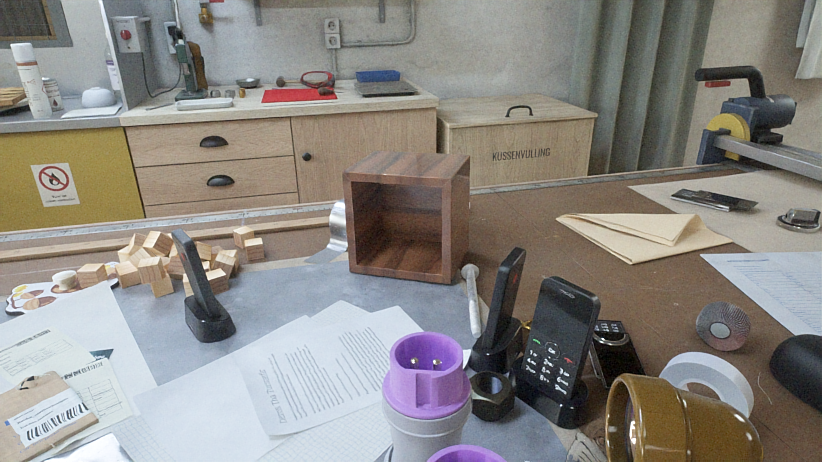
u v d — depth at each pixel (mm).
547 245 834
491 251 818
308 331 622
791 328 618
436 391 306
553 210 970
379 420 491
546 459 448
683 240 831
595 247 825
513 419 490
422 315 653
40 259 822
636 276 738
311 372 554
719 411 223
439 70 2684
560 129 2238
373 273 743
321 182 2132
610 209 969
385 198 818
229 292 713
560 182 1111
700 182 1093
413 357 346
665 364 563
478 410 480
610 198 1021
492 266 773
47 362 580
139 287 731
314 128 2040
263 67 2490
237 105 2004
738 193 1029
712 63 3026
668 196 1022
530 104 2456
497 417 476
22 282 756
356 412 501
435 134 2162
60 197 1931
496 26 2662
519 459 448
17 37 2140
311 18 2453
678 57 2782
